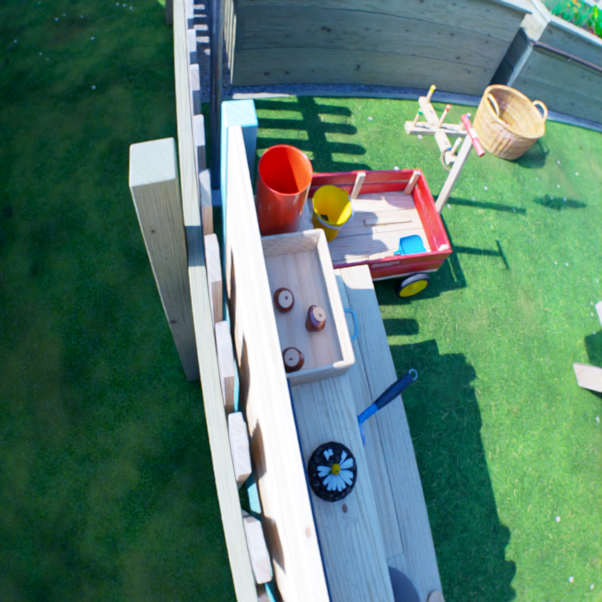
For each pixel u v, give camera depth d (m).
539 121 2.103
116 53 1.980
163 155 0.576
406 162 1.997
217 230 1.670
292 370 0.508
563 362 1.758
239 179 0.455
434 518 1.404
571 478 1.546
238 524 0.625
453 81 2.237
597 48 2.005
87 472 1.259
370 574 0.453
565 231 2.098
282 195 0.501
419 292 1.693
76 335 1.417
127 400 1.375
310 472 0.471
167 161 0.573
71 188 1.629
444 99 2.273
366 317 1.014
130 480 1.282
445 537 1.383
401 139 2.054
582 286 1.971
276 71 1.963
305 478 0.373
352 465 0.475
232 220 0.561
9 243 1.487
